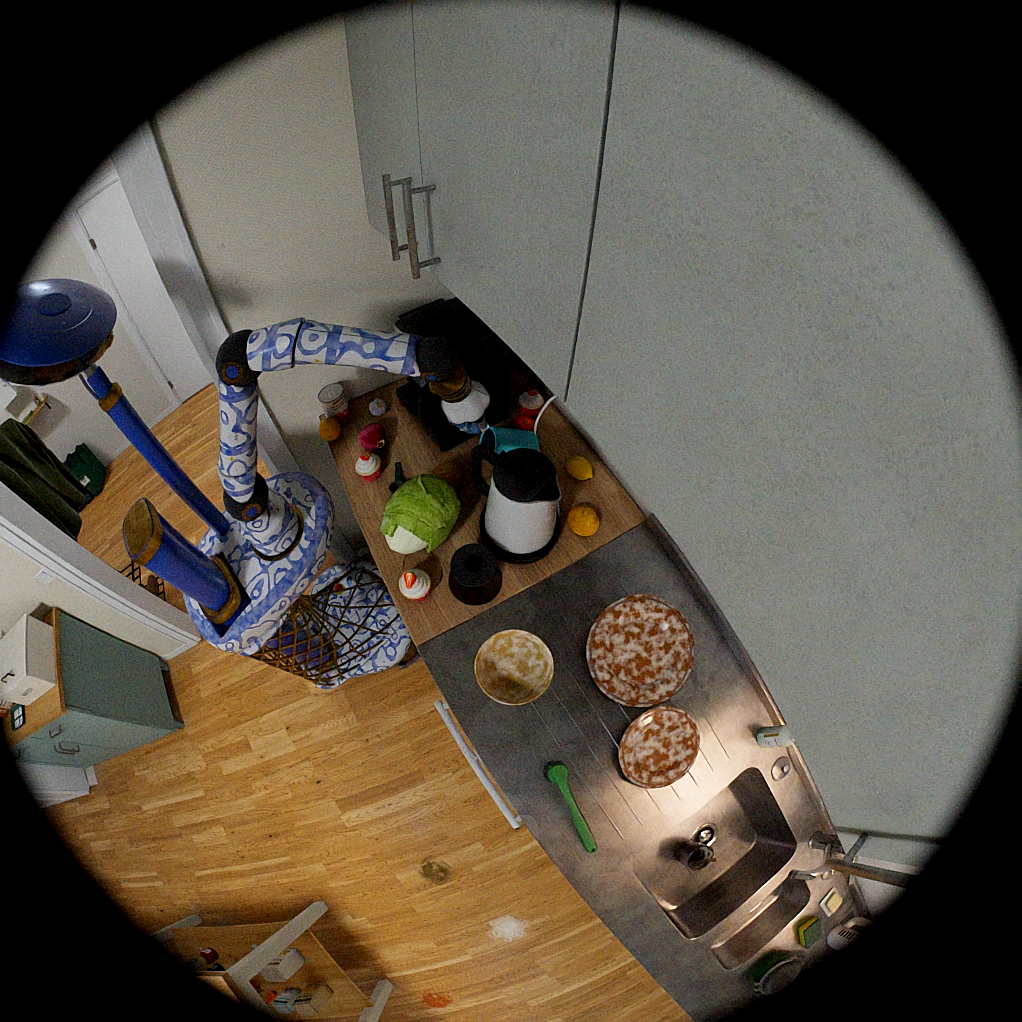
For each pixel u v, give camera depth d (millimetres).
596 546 946
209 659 1608
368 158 491
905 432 105
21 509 534
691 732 729
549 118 172
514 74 152
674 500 316
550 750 739
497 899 1159
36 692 567
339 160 513
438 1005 774
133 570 1376
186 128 243
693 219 155
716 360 207
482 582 812
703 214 147
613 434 355
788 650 241
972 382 59
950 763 85
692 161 124
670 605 858
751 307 161
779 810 621
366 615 1506
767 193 104
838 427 146
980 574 75
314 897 1075
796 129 63
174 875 931
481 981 884
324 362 540
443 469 992
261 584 840
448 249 447
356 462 998
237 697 1537
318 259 718
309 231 639
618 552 940
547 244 283
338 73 310
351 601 1529
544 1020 721
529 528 820
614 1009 733
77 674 783
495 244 350
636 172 161
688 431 264
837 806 194
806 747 235
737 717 749
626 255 220
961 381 65
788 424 179
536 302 351
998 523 62
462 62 170
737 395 206
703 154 115
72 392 1515
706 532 294
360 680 1633
